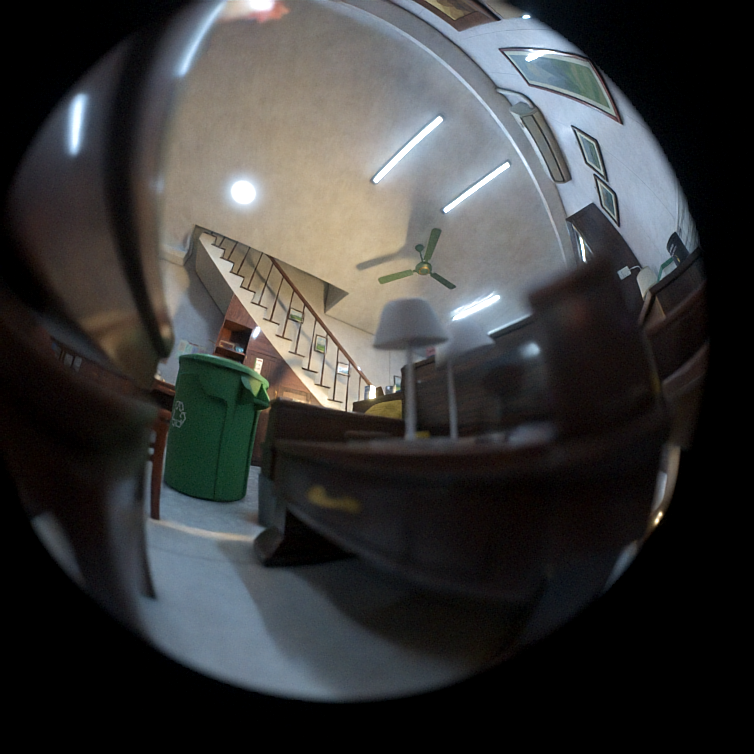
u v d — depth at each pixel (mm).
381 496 224
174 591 125
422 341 555
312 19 527
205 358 994
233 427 978
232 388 1019
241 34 554
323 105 1502
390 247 3224
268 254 3498
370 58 981
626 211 431
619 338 73
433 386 889
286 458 472
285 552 407
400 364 5840
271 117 1592
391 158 2016
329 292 5169
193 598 133
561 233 2036
